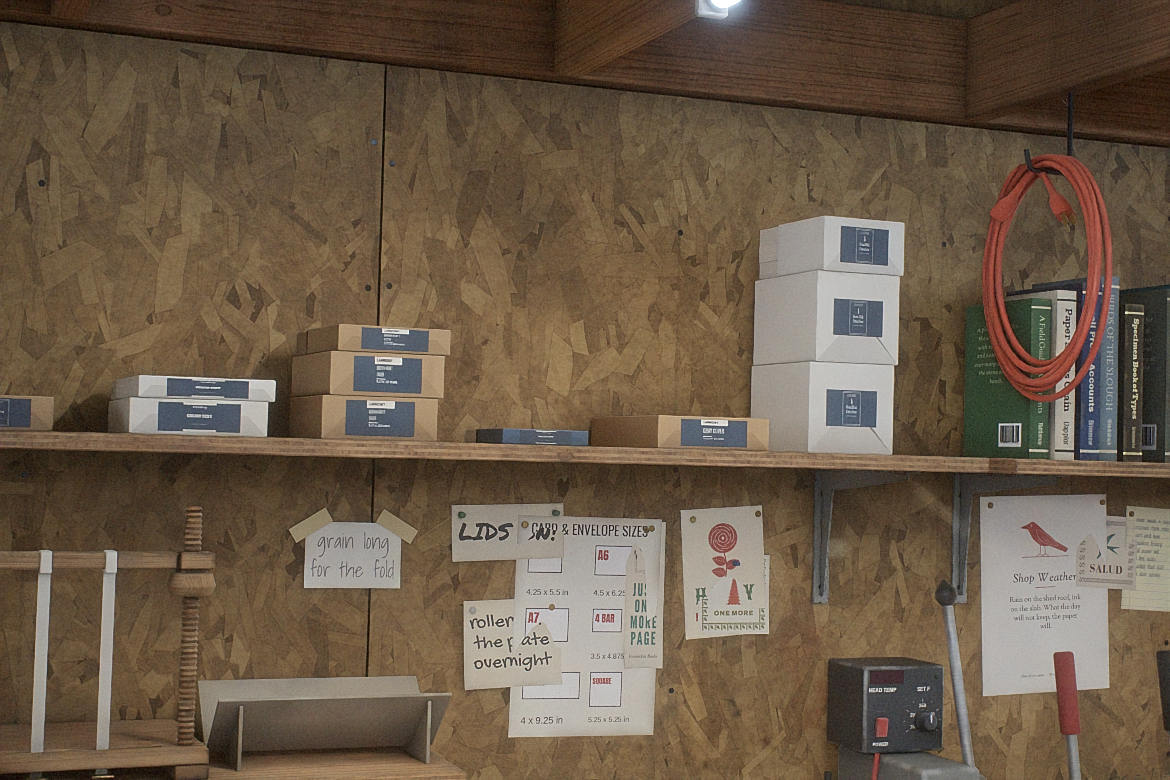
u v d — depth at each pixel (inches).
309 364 79.89
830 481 94.14
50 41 81.10
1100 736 101.28
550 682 88.95
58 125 81.13
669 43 90.87
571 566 89.67
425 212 87.41
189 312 83.06
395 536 86.37
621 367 91.04
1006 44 93.84
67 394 80.95
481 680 87.67
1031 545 99.86
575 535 89.79
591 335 90.47
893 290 87.29
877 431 86.68
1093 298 84.72
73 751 72.17
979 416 95.09
